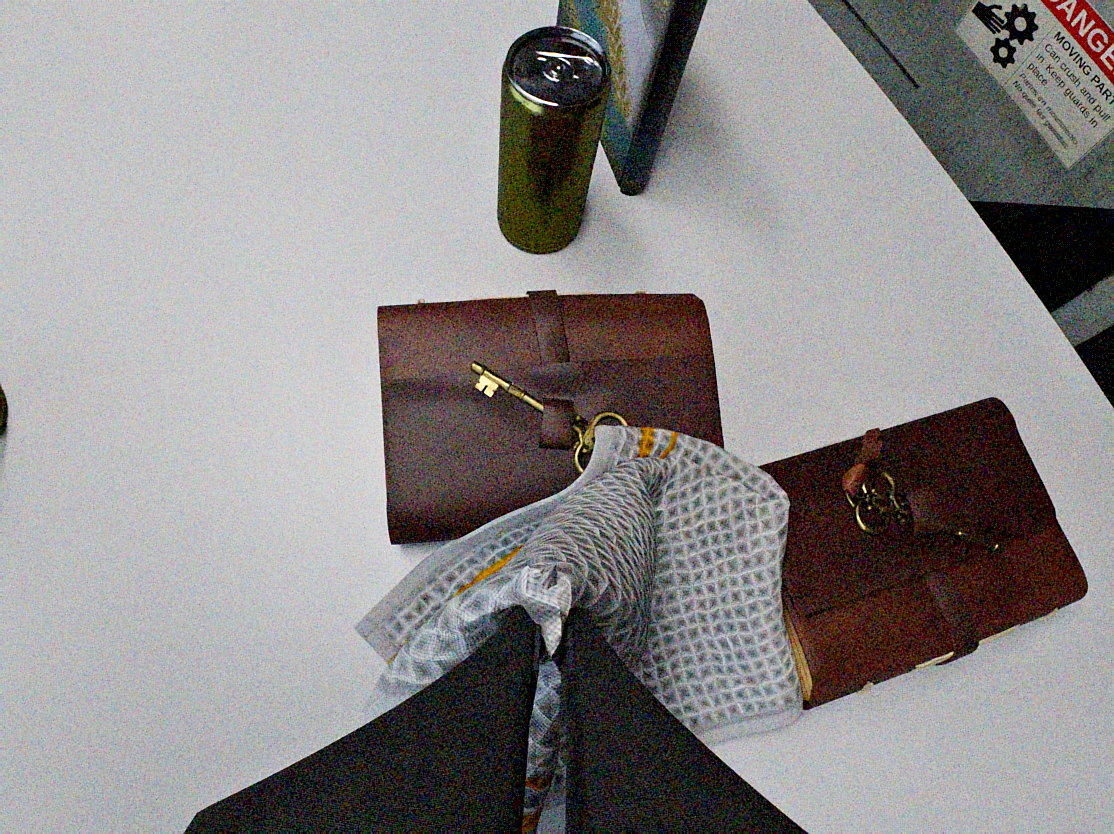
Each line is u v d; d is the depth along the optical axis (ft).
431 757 0.323
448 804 0.293
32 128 1.510
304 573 1.297
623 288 1.515
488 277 1.495
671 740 0.369
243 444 1.353
